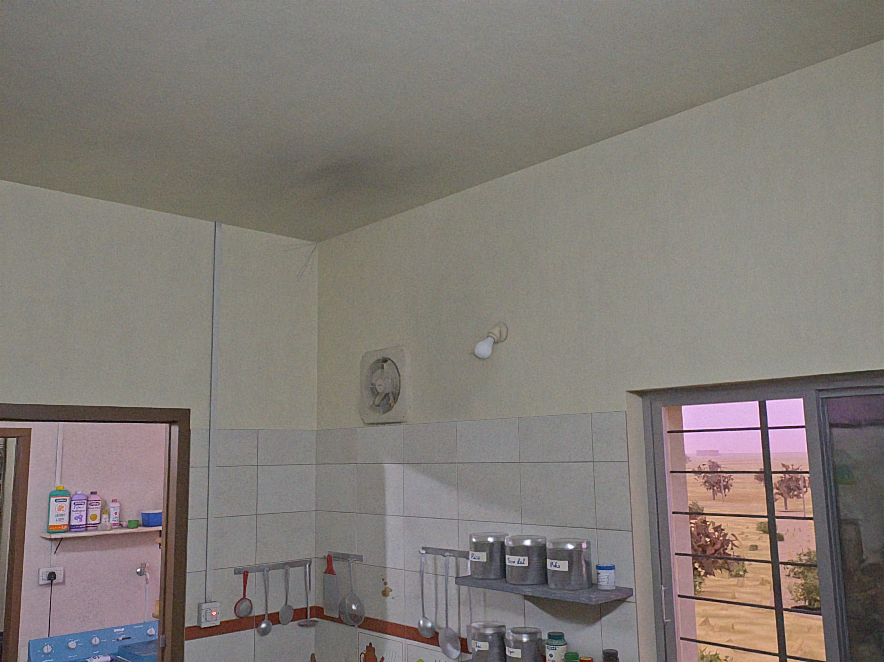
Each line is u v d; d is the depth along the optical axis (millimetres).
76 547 4719
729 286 2179
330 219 3334
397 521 3089
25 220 2836
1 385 2717
